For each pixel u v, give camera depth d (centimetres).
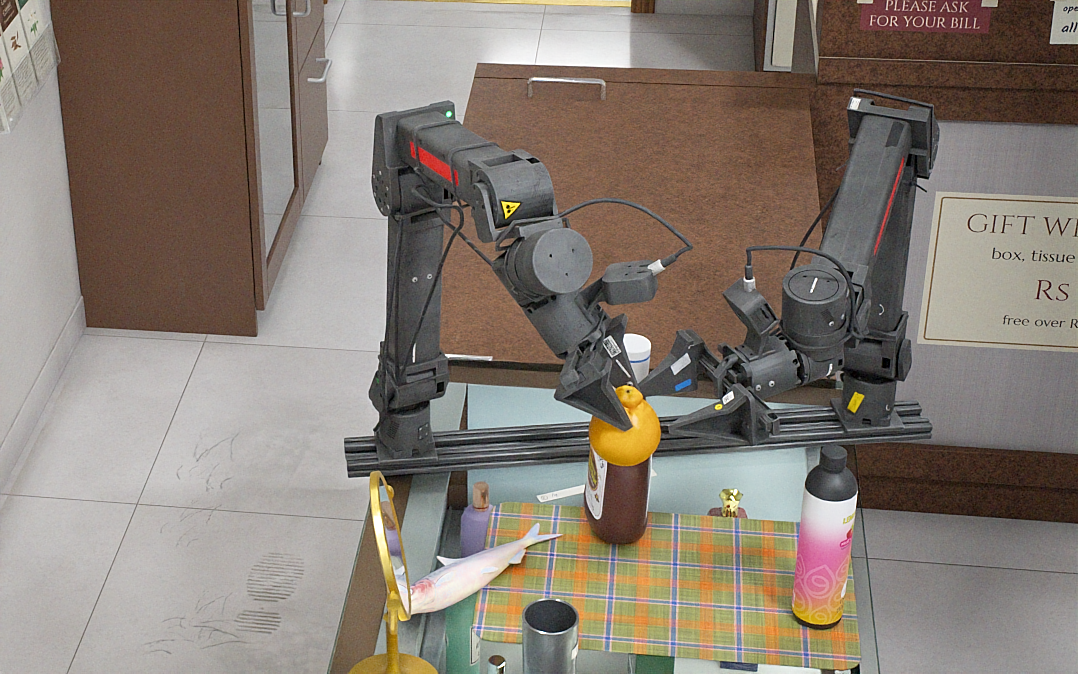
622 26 580.5
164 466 397.0
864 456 366.5
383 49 573.3
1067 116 328.5
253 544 373.8
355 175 504.6
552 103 330.8
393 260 218.1
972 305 349.9
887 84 331.3
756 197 299.0
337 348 432.9
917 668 336.3
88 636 352.7
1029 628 344.0
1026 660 336.9
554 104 330.4
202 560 370.2
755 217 293.6
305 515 380.9
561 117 326.0
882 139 214.9
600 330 196.6
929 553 363.0
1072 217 338.7
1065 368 352.7
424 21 590.1
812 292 198.5
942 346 354.9
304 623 353.3
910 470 366.2
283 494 387.1
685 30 576.0
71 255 432.9
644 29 577.9
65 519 383.1
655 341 264.9
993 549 363.2
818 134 337.5
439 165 206.5
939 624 345.9
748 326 200.2
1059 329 349.2
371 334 437.4
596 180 306.0
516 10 594.4
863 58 328.9
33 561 372.1
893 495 372.8
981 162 336.9
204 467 396.1
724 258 283.4
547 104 330.5
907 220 225.7
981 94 329.3
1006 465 362.2
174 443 403.9
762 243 286.7
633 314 271.2
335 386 419.8
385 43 577.0
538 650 202.7
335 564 367.5
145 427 409.4
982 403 359.0
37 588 365.0
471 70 557.9
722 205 297.3
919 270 348.6
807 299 197.8
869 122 216.4
